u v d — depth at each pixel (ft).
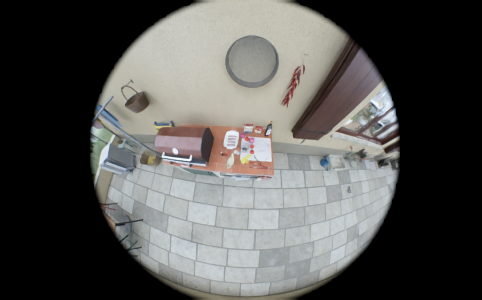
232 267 3.592
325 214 5.060
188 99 3.104
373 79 0.964
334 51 1.213
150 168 5.885
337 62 1.272
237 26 1.185
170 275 2.648
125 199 4.424
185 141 2.887
